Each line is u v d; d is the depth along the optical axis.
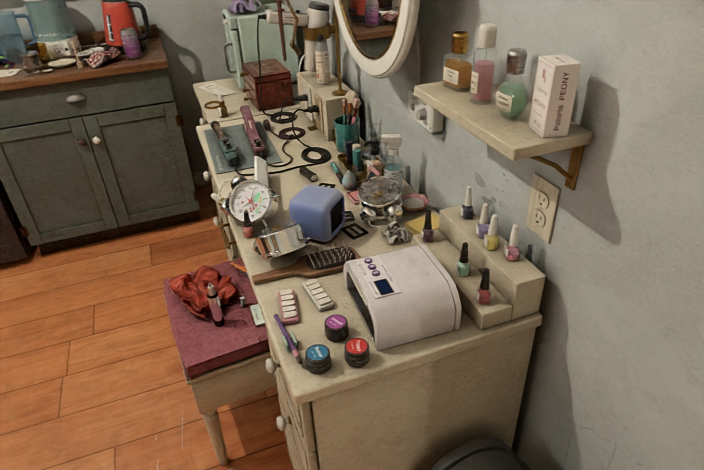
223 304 1.512
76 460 1.662
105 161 2.440
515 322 1.006
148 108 2.389
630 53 0.726
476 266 1.086
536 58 0.906
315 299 1.068
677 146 0.691
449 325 0.983
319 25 1.752
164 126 2.462
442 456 1.171
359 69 1.699
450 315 0.969
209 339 1.421
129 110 2.365
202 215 2.870
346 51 1.773
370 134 1.741
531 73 0.927
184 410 1.803
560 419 1.089
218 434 1.536
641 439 0.880
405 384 0.993
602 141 0.810
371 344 0.976
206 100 2.133
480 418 1.147
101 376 1.946
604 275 0.872
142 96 2.354
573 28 0.812
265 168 1.483
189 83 2.851
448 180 1.306
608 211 0.831
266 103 1.994
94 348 2.068
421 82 1.321
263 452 1.656
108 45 2.396
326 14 1.747
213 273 1.583
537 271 0.989
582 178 0.868
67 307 2.280
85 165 2.417
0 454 1.692
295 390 0.895
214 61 2.839
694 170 0.676
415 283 0.975
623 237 0.815
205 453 1.662
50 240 2.535
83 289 2.379
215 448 1.570
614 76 0.760
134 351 2.045
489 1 0.991
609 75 0.768
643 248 0.783
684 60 0.655
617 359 0.889
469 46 1.086
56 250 2.643
